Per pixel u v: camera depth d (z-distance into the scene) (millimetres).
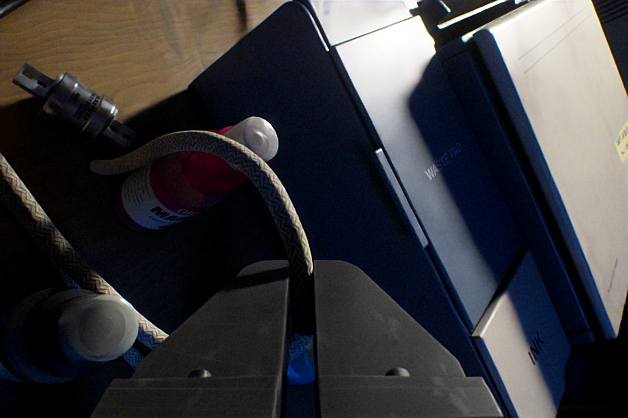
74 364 155
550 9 408
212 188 226
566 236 330
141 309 279
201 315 135
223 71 301
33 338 160
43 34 276
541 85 345
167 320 288
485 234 310
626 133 504
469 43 318
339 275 159
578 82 417
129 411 90
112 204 281
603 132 438
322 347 121
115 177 286
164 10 338
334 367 113
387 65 278
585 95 423
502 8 519
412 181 268
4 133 250
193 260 308
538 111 329
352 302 142
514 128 320
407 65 293
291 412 332
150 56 322
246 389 96
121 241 280
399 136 269
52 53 277
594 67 471
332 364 114
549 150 327
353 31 273
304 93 271
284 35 262
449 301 277
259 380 99
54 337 152
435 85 311
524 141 319
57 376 165
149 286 285
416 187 269
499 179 339
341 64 250
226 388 96
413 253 276
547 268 348
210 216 324
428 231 267
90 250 267
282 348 120
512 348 297
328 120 270
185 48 342
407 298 294
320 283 153
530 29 357
